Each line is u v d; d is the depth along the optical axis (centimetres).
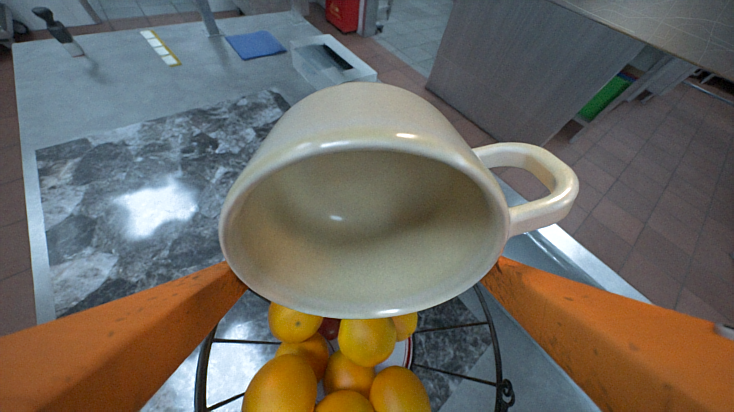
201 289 6.3
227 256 6.8
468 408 30.9
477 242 8.3
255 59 69.7
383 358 24.7
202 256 36.9
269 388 19.2
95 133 47.3
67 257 34.3
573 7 9.2
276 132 6.1
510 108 172.8
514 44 152.8
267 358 30.9
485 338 35.7
